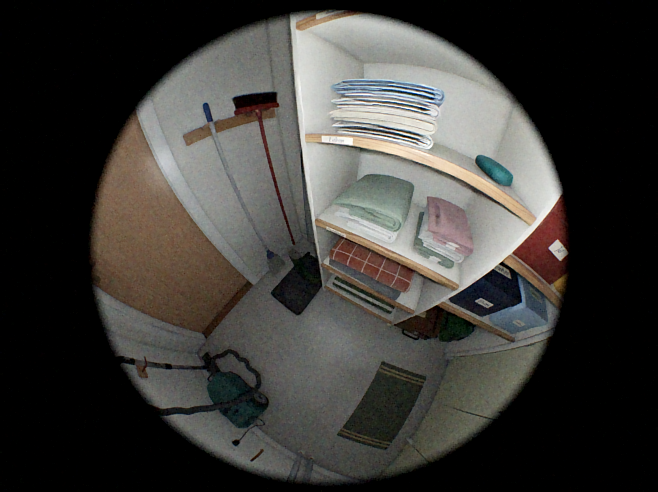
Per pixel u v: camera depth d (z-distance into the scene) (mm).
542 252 107
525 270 149
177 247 564
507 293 232
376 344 890
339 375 760
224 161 508
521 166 124
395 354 824
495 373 242
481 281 290
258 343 895
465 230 323
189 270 677
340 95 305
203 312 855
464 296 373
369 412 555
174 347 549
